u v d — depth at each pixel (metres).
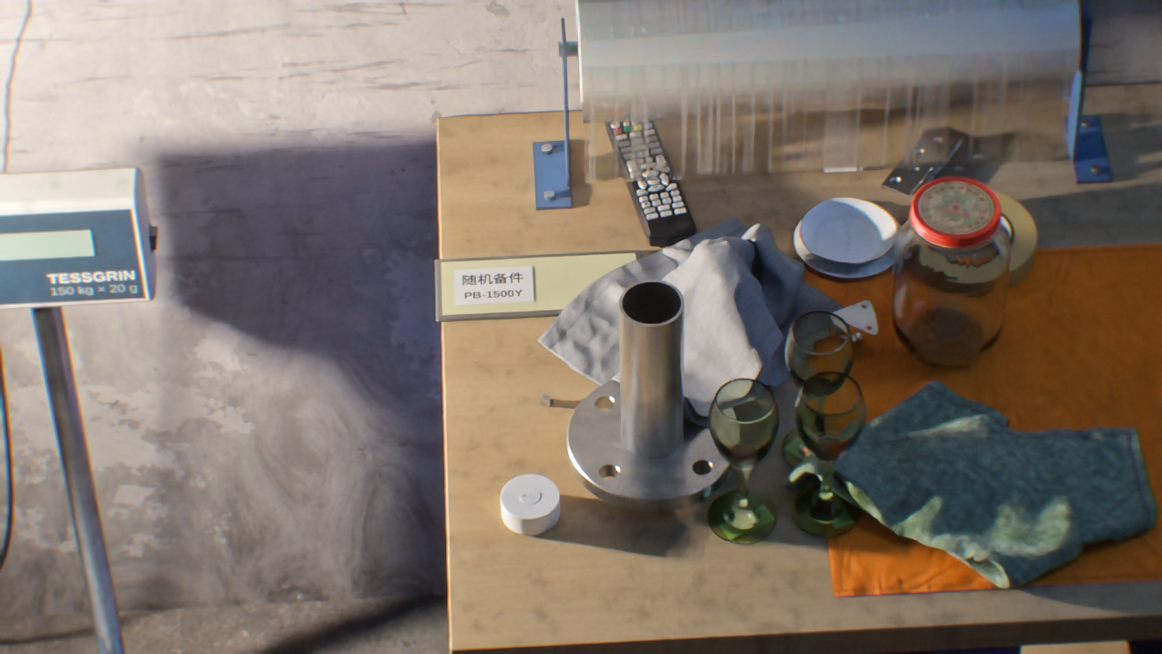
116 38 3.519
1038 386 3.320
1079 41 3.375
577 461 3.219
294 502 4.052
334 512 4.068
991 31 3.370
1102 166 3.530
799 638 3.120
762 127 3.588
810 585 3.153
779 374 3.333
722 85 3.390
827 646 3.130
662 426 3.189
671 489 3.192
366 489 4.041
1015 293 3.408
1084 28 3.420
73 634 4.157
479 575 3.171
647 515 3.217
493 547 3.194
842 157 3.553
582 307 3.401
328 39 3.533
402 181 3.683
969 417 3.268
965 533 3.168
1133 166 3.534
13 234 3.454
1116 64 3.609
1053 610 3.126
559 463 3.265
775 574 3.164
